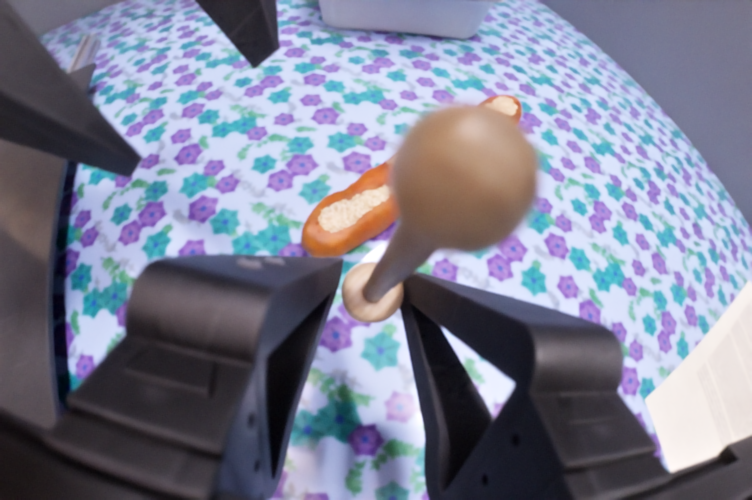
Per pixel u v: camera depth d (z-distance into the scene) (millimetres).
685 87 336
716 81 287
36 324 121
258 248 192
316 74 273
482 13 306
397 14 303
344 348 175
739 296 246
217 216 197
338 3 281
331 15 298
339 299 186
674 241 257
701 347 209
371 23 312
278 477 59
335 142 237
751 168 285
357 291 100
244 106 244
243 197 206
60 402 128
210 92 248
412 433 160
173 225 189
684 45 306
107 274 167
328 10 293
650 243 248
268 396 63
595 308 209
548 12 478
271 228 199
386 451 154
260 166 218
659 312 217
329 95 261
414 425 162
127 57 266
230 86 254
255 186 211
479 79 308
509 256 216
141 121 225
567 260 222
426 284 87
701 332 216
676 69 336
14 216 143
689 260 250
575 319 51
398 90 277
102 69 254
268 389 65
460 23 318
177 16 314
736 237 290
